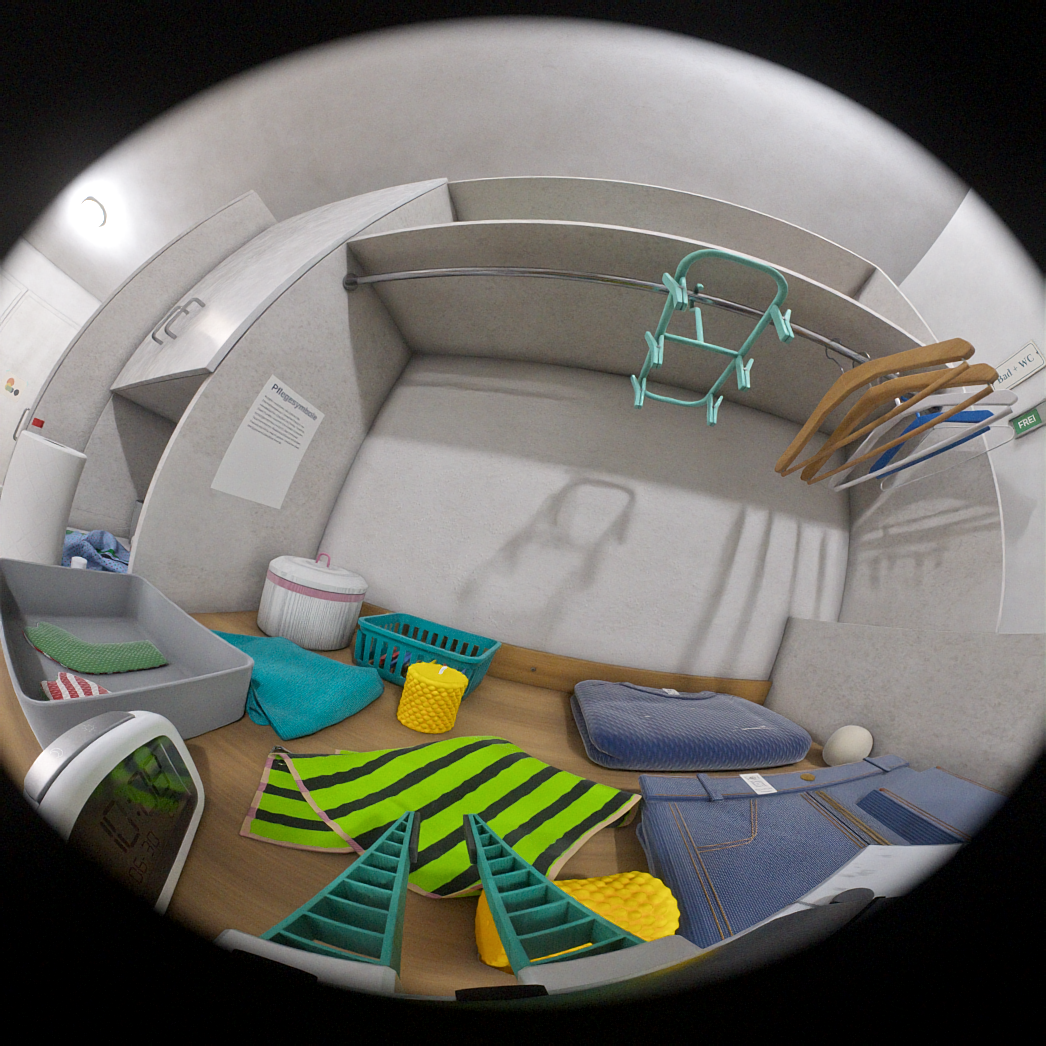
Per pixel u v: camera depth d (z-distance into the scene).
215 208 0.446
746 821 0.097
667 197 0.373
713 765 0.214
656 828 0.110
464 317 0.546
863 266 0.291
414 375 0.689
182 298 0.414
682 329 0.446
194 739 0.111
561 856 0.096
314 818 0.094
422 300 0.504
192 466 0.292
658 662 0.492
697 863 0.065
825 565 0.493
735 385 0.542
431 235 0.333
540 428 0.621
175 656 0.188
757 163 0.240
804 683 0.353
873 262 0.357
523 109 0.234
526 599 0.543
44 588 0.085
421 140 0.364
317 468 0.542
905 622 0.280
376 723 0.252
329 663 0.299
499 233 0.322
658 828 0.109
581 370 0.650
